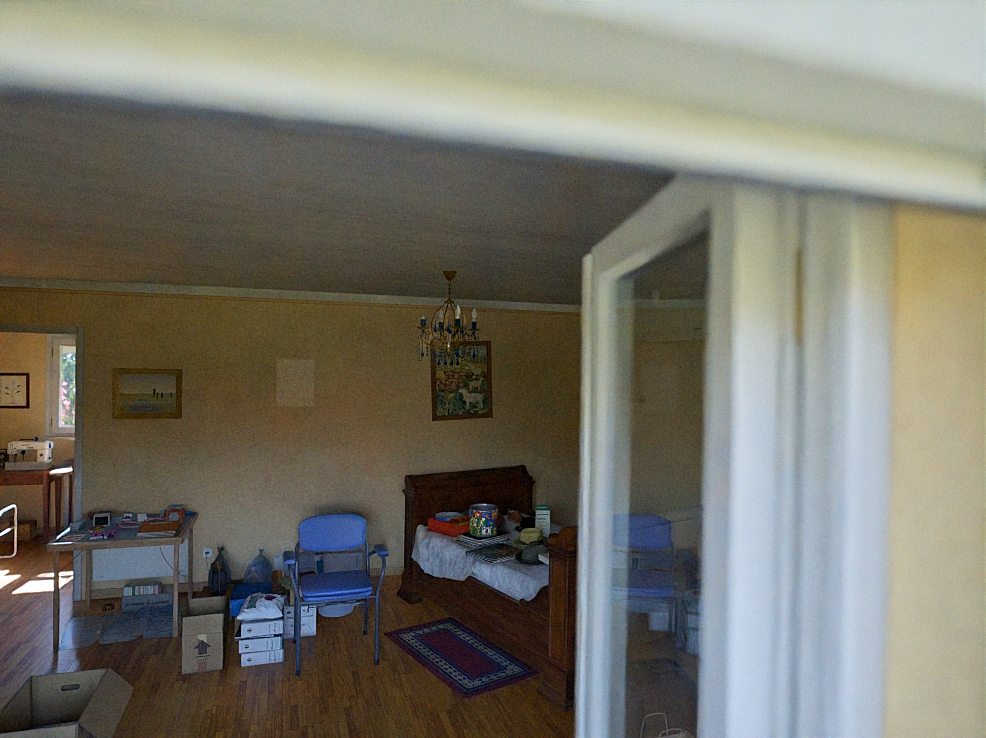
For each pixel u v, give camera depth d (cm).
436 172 209.0
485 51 25.3
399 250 348.9
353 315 556.3
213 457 521.2
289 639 429.0
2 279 474.0
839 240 53.5
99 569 486.7
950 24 25.3
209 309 519.8
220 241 329.9
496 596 407.3
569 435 621.8
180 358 513.1
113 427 498.1
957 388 49.9
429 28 23.6
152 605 475.5
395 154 191.8
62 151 191.6
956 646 49.5
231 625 450.1
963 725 48.8
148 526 440.2
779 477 62.6
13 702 288.5
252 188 230.4
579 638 126.1
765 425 62.6
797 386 61.6
